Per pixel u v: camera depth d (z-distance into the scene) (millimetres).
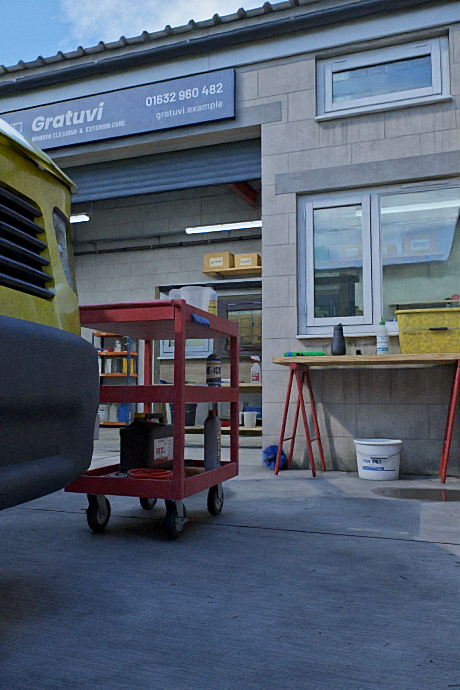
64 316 1306
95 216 9496
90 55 4669
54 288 1281
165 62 4387
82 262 9505
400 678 971
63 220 1497
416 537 1952
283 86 4074
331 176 3896
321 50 4001
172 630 1168
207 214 8806
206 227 7599
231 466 2311
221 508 2341
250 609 1285
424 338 3286
